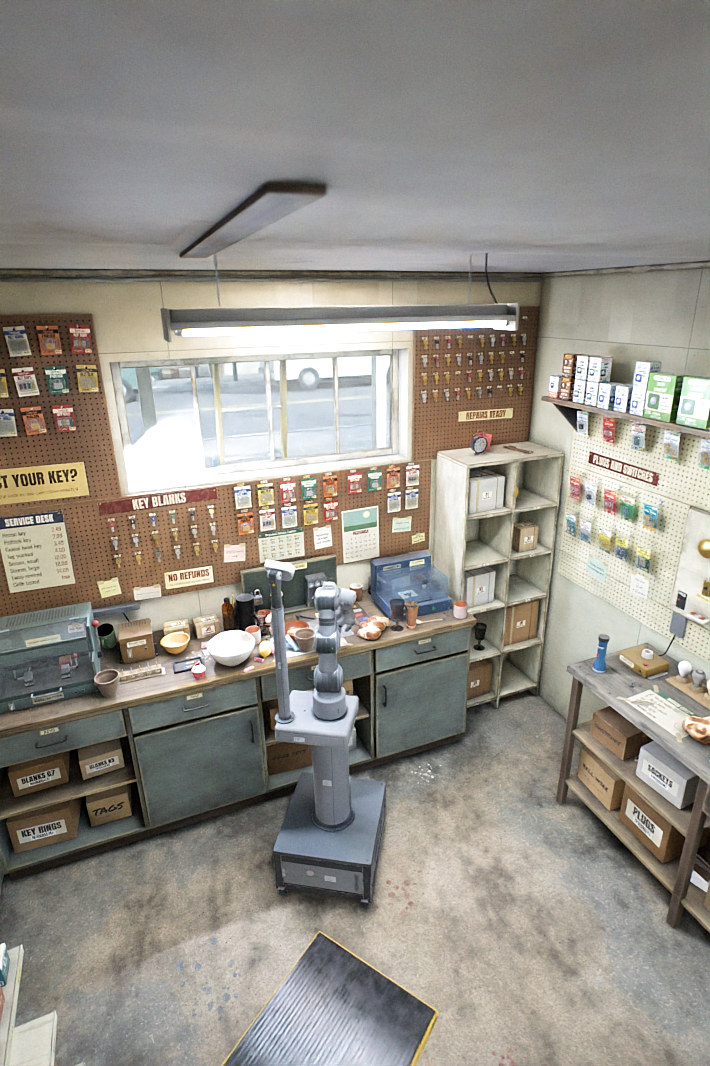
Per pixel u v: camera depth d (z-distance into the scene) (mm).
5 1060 1567
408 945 2618
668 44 383
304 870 2744
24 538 2938
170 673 2986
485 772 3573
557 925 2694
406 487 3687
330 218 1158
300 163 696
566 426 3591
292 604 3585
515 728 3937
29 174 738
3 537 2900
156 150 629
